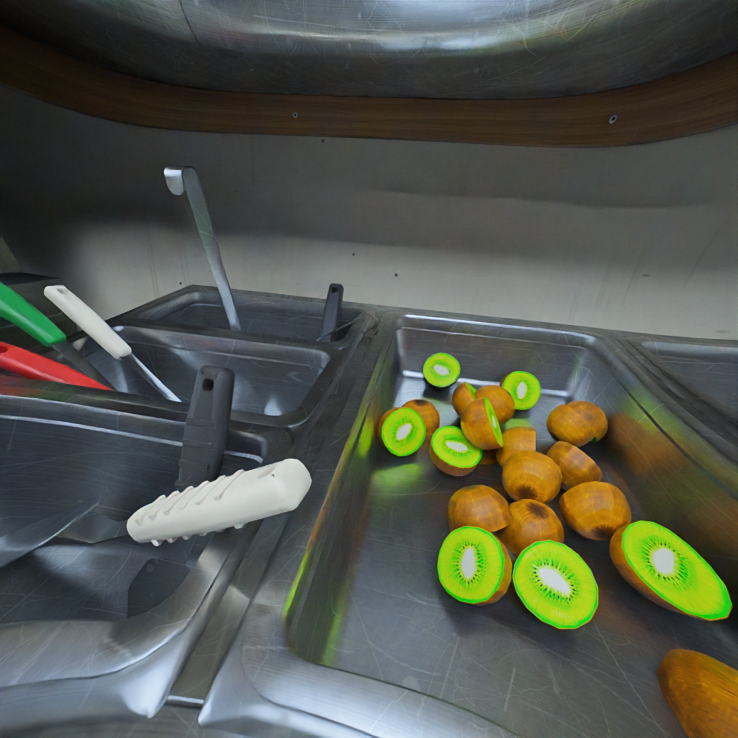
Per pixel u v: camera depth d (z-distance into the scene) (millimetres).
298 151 612
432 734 151
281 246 685
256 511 193
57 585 351
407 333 614
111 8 360
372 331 555
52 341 418
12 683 170
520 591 282
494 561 282
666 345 555
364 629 276
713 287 592
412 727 152
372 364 437
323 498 252
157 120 598
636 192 555
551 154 553
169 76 538
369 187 617
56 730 164
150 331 496
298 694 157
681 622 305
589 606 271
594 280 615
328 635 264
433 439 421
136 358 476
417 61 339
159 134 640
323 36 327
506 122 517
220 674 166
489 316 646
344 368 437
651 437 395
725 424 372
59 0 385
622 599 310
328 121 555
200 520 210
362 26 319
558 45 316
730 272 582
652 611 307
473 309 670
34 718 165
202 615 184
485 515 320
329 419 347
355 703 155
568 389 598
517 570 289
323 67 412
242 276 723
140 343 505
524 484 366
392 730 151
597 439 468
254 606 189
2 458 365
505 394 499
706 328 617
